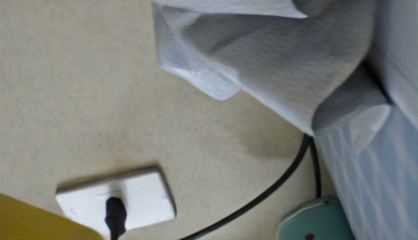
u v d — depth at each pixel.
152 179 0.569
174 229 0.627
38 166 0.560
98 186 0.569
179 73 0.317
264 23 0.232
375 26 0.214
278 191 0.606
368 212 0.336
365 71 0.231
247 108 0.539
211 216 0.619
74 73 0.502
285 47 0.210
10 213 0.164
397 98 0.209
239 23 0.240
